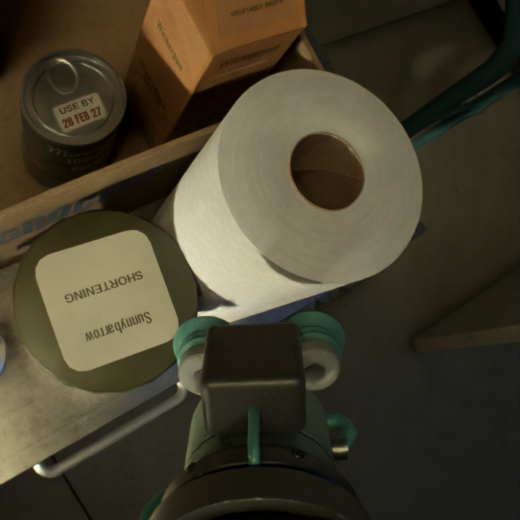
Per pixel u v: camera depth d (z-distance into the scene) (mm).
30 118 397
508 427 1702
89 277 379
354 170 347
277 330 204
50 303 367
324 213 326
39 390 470
